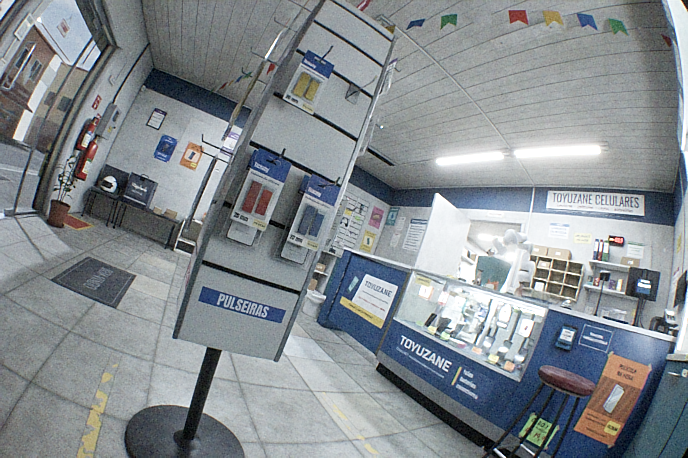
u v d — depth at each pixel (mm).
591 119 1310
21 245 1230
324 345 2347
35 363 559
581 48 849
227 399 1048
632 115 866
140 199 3470
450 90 2176
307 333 2538
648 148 906
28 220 1693
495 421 1025
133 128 3640
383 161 4464
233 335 568
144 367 985
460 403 1285
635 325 564
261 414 1030
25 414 343
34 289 949
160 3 1993
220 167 4302
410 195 5288
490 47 1432
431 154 3629
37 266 1169
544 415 789
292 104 582
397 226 5332
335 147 625
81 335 914
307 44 571
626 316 1258
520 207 3030
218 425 817
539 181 2724
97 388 685
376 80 657
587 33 705
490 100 1999
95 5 1338
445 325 1979
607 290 1495
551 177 2476
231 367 1363
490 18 1026
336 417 1193
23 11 574
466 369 1369
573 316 894
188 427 640
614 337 618
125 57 2485
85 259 1760
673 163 660
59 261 1442
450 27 1463
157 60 3372
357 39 624
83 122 2302
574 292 1988
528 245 1993
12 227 1341
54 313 912
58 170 2168
